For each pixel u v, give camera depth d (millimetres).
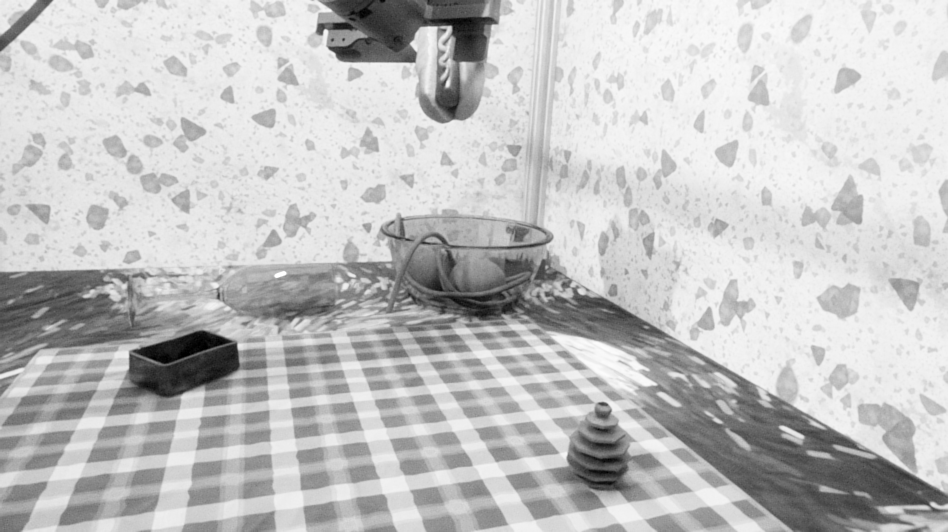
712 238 674
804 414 560
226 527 370
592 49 900
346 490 411
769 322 602
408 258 696
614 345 703
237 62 881
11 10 783
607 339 720
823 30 536
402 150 987
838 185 527
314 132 937
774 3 586
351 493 408
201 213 912
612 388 589
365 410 520
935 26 449
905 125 471
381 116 964
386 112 965
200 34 858
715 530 392
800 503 427
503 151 1044
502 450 471
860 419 513
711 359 678
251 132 908
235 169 913
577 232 956
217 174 906
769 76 594
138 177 874
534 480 434
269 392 542
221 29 864
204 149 893
